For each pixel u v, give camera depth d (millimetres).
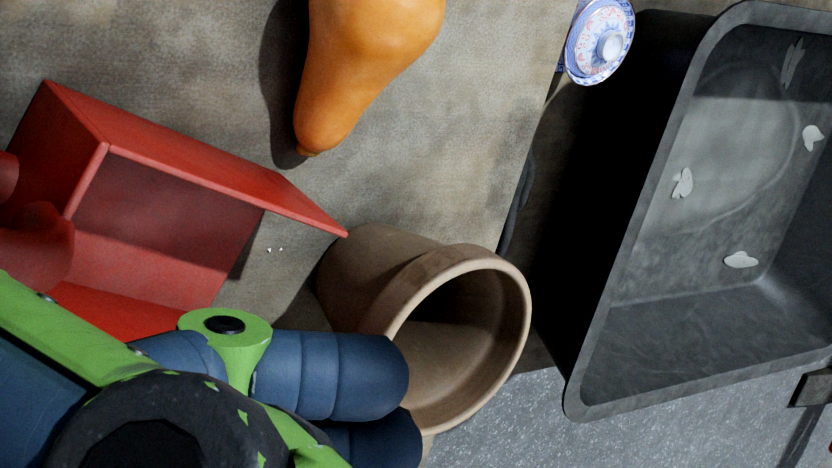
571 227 1255
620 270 1164
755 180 1558
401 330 634
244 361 149
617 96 1192
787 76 1472
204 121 515
